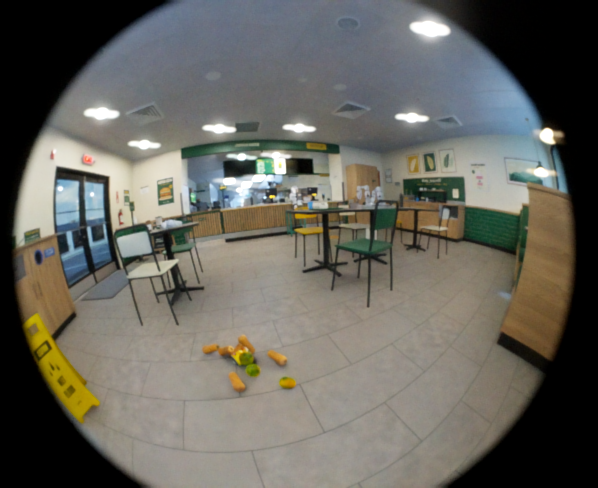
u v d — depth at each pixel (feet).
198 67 3.336
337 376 2.386
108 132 4.188
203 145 11.874
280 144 13.950
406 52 2.304
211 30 1.577
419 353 2.413
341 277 6.352
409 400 1.559
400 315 3.702
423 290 4.598
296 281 6.325
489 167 6.153
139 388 1.603
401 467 0.512
